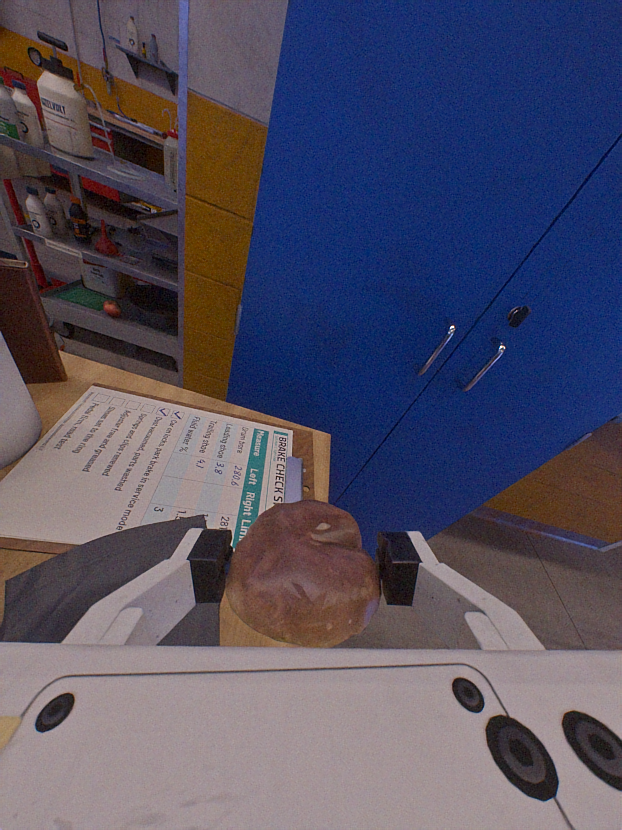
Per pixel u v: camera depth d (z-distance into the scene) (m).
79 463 0.301
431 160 0.357
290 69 0.317
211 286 0.919
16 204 1.364
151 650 0.051
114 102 3.074
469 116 0.328
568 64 0.296
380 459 0.763
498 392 0.583
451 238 0.411
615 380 0.539
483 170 0.359
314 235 0.425
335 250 0.436
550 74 0.302
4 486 0.263
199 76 0.611
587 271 0.422
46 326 0.322
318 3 0.285
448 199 0.382
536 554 1.615
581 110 0.316
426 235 0.412
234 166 0.709
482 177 0.363
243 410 0.450
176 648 0.051
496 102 0.319
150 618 0.074
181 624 0.236
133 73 2.915
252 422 0.430
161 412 0.387
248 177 0.722
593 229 0.388
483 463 0.734
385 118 0.336
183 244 0.841
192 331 1.037
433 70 0.308
